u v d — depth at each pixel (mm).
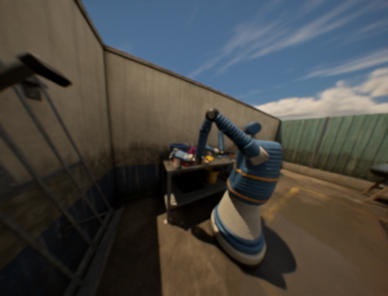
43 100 414
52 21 443
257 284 621
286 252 817
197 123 1694
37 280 379
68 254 527
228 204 864
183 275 645
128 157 1261
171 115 1433
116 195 1280
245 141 532
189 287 593
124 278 609
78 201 614
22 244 338
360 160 2079
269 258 768
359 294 592
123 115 1137
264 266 716
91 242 399
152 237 876
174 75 1312
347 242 925
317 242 913
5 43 299
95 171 811
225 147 2222
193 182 1555
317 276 671
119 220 555
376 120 1904
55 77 205
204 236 921
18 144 334
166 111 1383
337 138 2362
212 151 1062
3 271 291
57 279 460
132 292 556
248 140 528
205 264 711
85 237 382
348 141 2217
